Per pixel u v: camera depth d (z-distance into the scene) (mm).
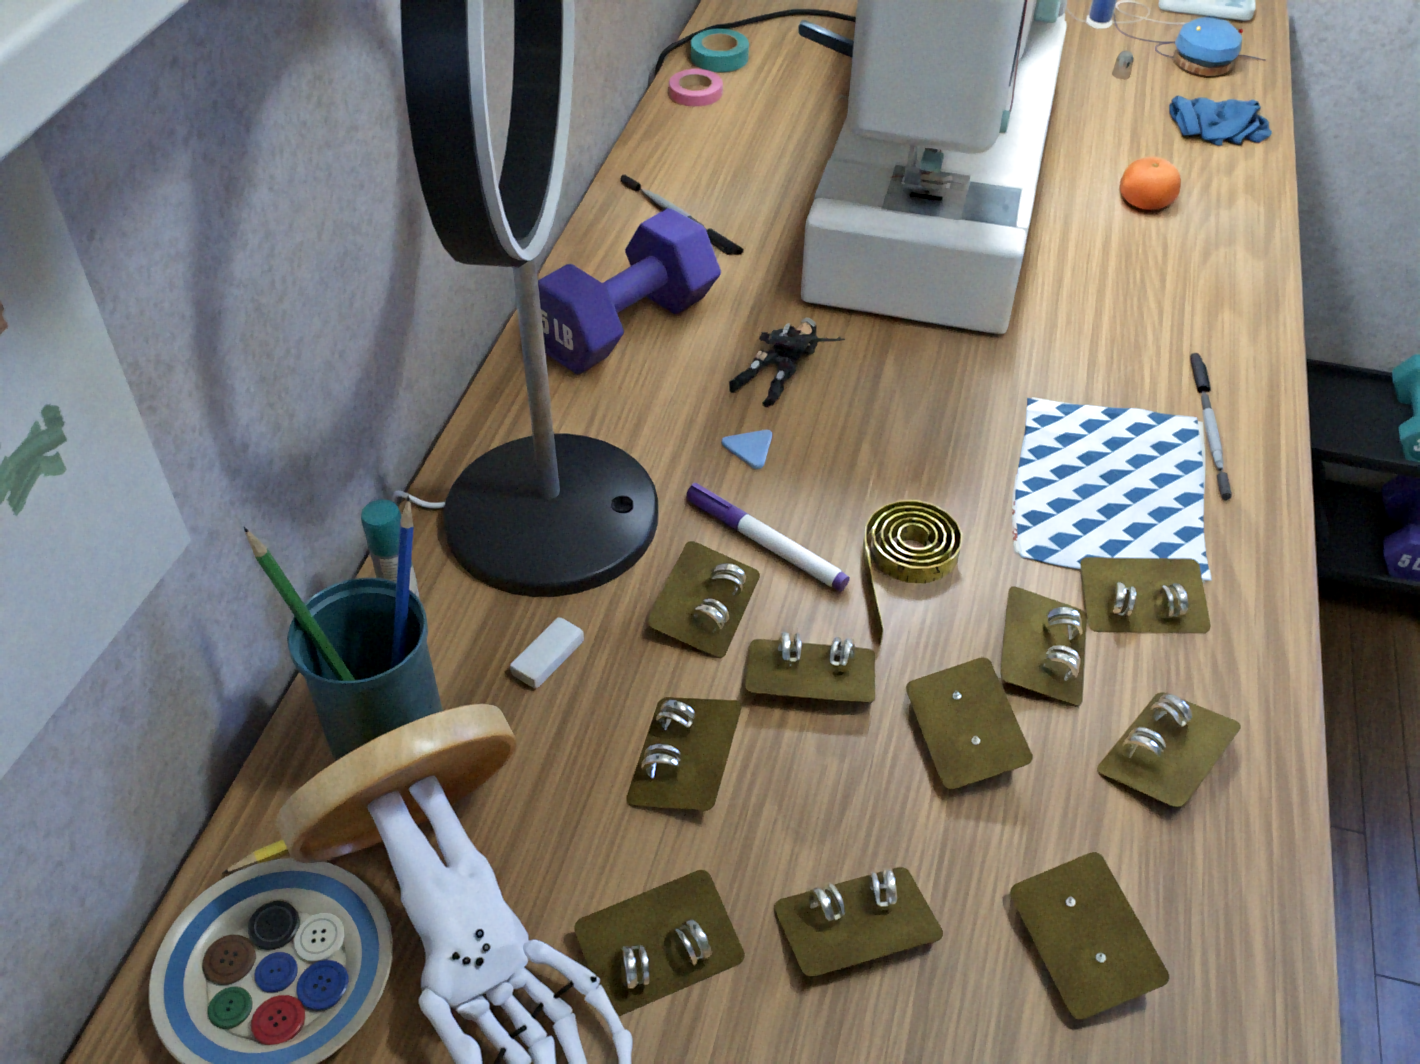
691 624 870
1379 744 1723
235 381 752
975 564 918
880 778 801
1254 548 930
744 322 1097
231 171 708
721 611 864
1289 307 1116
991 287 1048
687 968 716
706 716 819
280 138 748
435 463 982
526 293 797
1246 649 870
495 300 1117
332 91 793
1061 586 905
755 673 841
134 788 734
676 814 783
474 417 1016
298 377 821
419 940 728
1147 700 841
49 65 284
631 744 816
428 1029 695
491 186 619
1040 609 880
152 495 688
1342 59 1554
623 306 1057
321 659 787
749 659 853
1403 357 1807
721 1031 696
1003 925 737
